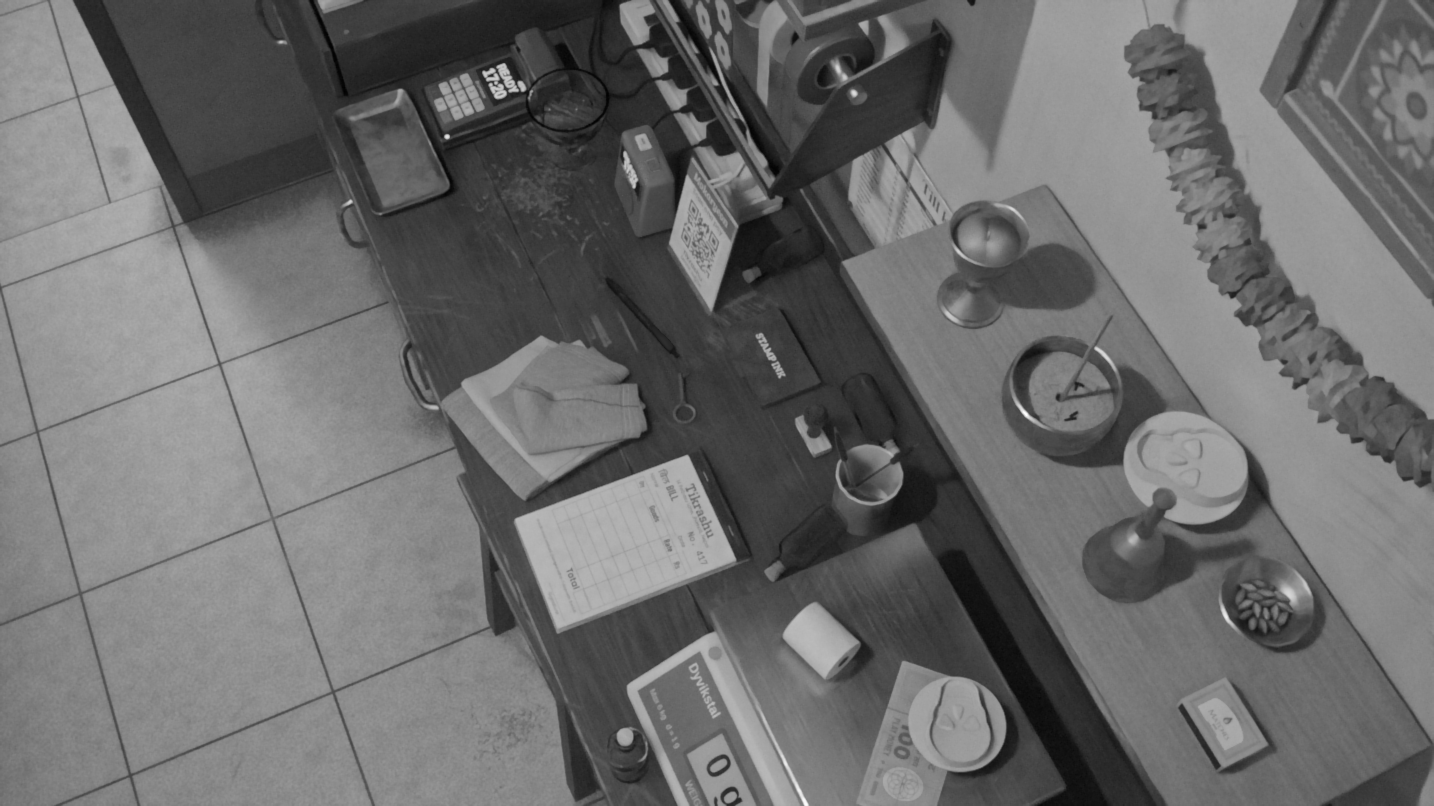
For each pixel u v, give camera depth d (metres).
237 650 2.427
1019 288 1.162
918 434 1.665
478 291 1.750
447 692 2.398
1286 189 0.925
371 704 2.386
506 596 2.172
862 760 1.372
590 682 1.520
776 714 1.393
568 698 1.511
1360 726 0.992
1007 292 1.160
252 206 2.865
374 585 2.486
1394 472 0.927
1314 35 0.806
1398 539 0.949
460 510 2.556
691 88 1.859
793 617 1.440
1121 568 1.013
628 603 1.559
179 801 2.303
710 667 1.447
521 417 1.619
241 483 2.575
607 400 1.652
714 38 1.457
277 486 2.573
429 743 2.356
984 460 1.088
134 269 2.790
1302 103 0.841
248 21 2.522
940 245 1.181
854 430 1.666
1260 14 0.884
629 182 1.758
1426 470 0.817
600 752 1.484
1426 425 0.822
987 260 1.076
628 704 1.509
